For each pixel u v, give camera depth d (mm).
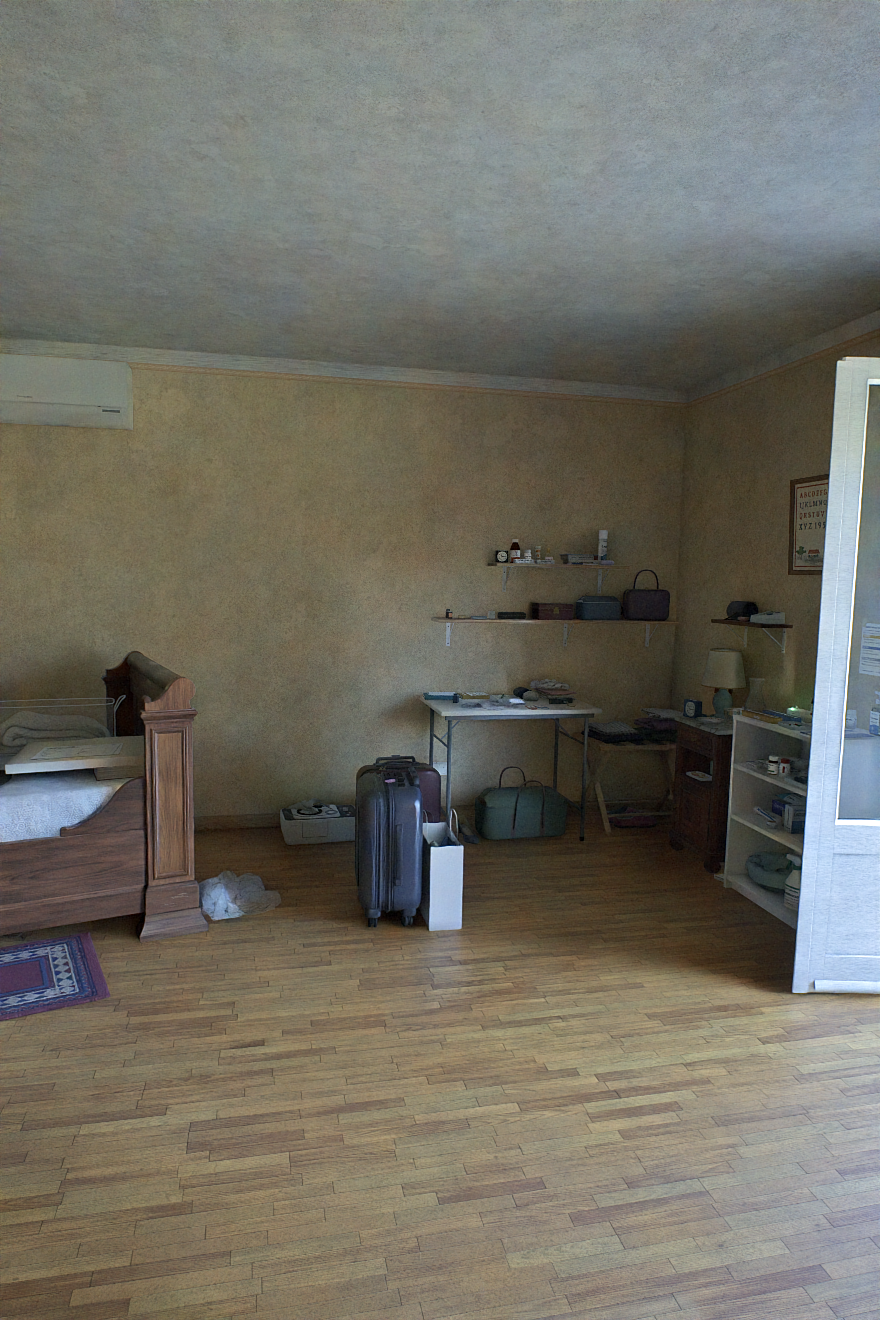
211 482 4339
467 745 4812
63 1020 2576
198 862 4011
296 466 4425
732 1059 2443
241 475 4368
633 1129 2121
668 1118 2168
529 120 2031
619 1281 1656
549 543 4785
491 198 2458
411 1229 1779
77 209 2585
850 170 2236
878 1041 2553
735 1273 1679
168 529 4317
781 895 3581
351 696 4629
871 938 2823
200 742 4475
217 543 4379
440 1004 2727
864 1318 1578
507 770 4884
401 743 4723
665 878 3930
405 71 1843
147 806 3128
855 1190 1918
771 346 3928
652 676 5024
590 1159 2008
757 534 4197
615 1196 1887
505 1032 2567
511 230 2683
